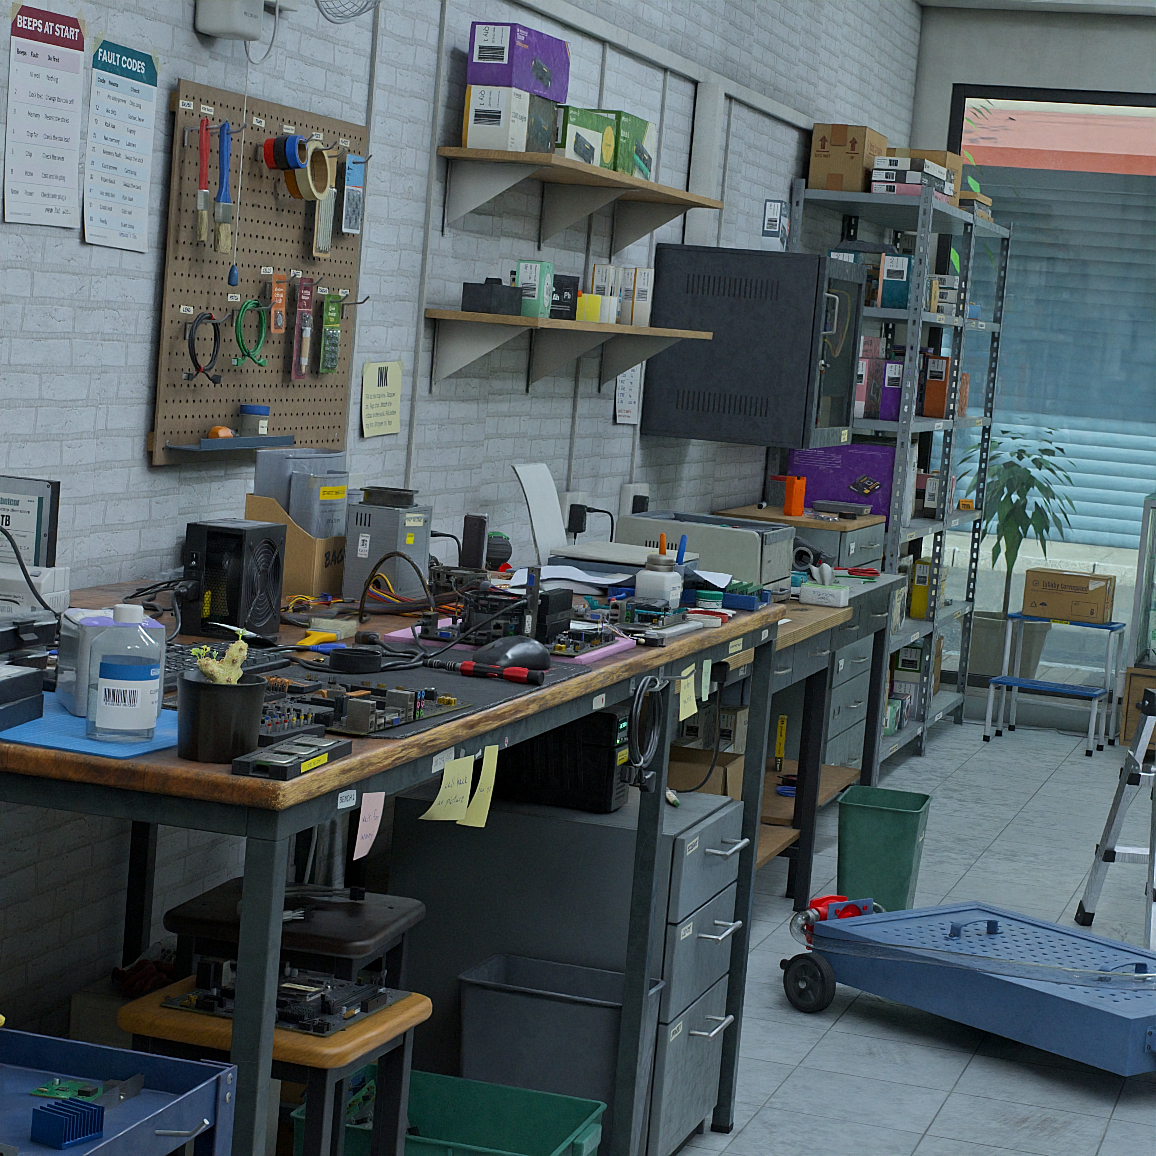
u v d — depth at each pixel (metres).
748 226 7.788
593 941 4.242
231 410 4.386
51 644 3.268
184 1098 2.268
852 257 8.272
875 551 8.062
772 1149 4.579
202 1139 2.376
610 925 4.232
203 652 2.595
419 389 5.288
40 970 3.998
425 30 5.109
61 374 3.858
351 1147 3.761
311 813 2.601
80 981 4.131
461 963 4.312
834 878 6.933
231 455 4.405
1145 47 9.846
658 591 4.322
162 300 4.147
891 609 8.241
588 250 6.263
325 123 4.635
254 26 4.188
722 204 6.457
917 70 10.099
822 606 6.411
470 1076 4.115
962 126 10.104
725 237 7.538
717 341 6.809
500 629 3.568
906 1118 4.831
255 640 3.419
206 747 2.572
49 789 2.590
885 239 9.862
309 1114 2.995
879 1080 5.064
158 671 2.646
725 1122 4.645
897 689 9.221
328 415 4.790
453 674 3.328
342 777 2.643
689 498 7.466
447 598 3.881
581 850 4.238
